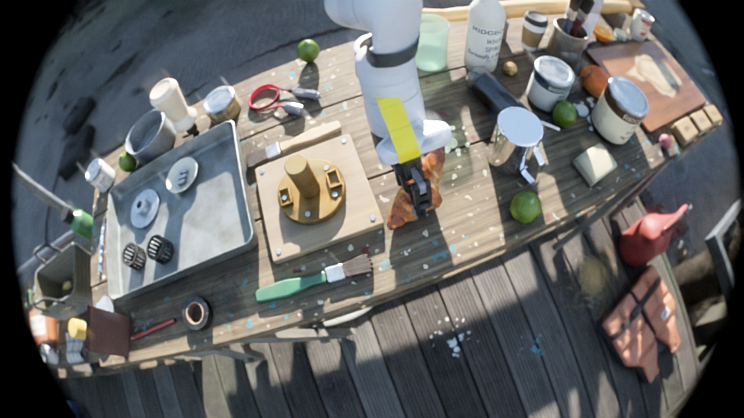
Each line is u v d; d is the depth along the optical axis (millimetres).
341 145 622
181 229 600
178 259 573
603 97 541
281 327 511
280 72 761
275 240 555
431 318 1243
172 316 528
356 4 265
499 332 1187
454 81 690
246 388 1175
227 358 1235
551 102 595
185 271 530
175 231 600
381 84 342
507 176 581
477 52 635
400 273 530
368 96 366
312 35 3469
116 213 628
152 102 546
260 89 735
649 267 1114
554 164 582
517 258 1302
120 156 638
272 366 1212
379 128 396
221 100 675
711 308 1671
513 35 753
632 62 680
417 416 1082
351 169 598
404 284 521
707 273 1388
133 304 543
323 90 714
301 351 1232
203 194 629
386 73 329
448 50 737
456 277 1301
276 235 559
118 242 602
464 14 677
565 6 696
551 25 772
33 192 639
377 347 1217
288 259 550
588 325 1135
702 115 566
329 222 559
